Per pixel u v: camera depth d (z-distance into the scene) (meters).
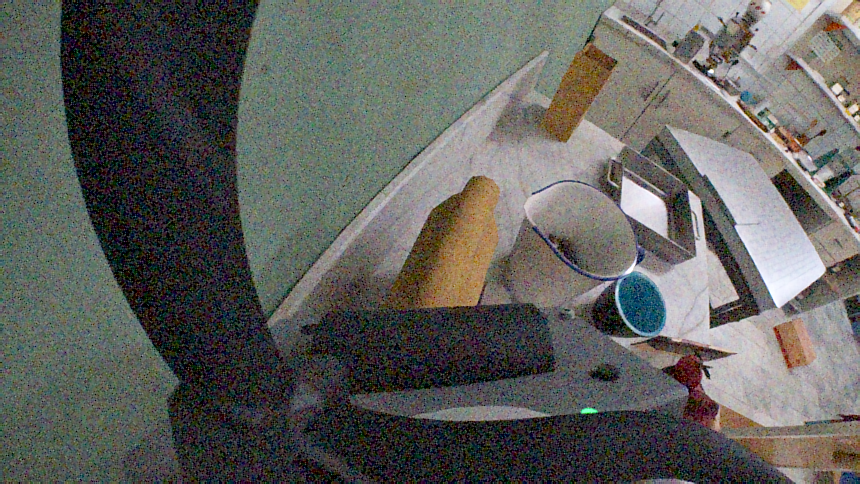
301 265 0.189
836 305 2.901
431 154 0.289
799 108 1.414
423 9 0.153
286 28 0.084
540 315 0.076
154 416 0.095
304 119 0.124
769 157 1.348
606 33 1.251
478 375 0.063
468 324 0.069
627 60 1.320
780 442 0.830
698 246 0.561
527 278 0.303
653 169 0.562
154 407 0.095
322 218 0.187
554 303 0.321
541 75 0.706
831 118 1.336
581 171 0.528
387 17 0.131
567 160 0.529
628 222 0.290
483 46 0.273
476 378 0.063
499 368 0.065
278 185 0.131
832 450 0.719
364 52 0.134
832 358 2.221
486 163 0.450
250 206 0.118
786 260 0.815
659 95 1.396
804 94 1.335
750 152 1.386
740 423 1.243
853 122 1.162
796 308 2.108
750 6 1.009
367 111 0.170
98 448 0.065
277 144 0.116
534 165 0.488
